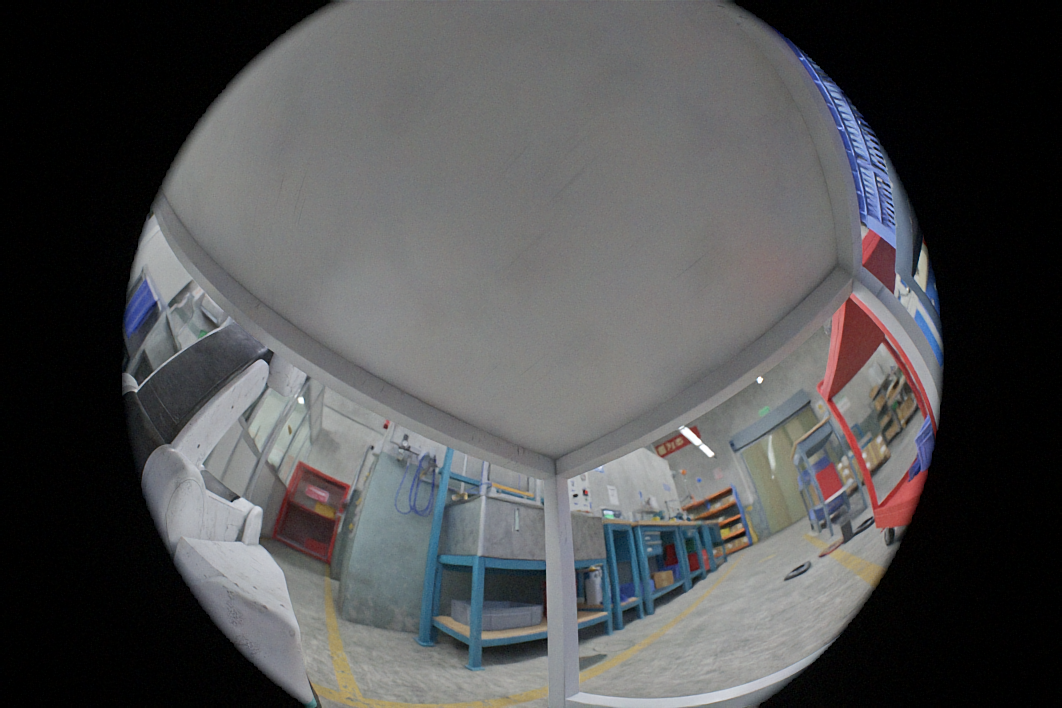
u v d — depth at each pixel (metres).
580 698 0.144
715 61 0.069
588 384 0.356
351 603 0.700
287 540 1.986
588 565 1.206
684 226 0.201
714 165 0.152
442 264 0.233
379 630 0.655
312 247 0.201
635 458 3.948
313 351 0.280
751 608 0.510
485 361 0.324
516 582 1.431
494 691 0.317
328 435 4.125
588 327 0.288
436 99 0.124
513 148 0.161
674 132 0.139
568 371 0.338
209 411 0.133
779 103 0.070
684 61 0.082
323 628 0.386
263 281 0.215
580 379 0.349
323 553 2.353
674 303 0.262
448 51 0.090
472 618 0.671
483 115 0.140
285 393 0.349
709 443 6.232
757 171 0.143
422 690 0.239
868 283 0.124
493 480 1.919
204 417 0.121
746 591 0.803
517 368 0.333
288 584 0.640
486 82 0.118
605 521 1.591
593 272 0.241
